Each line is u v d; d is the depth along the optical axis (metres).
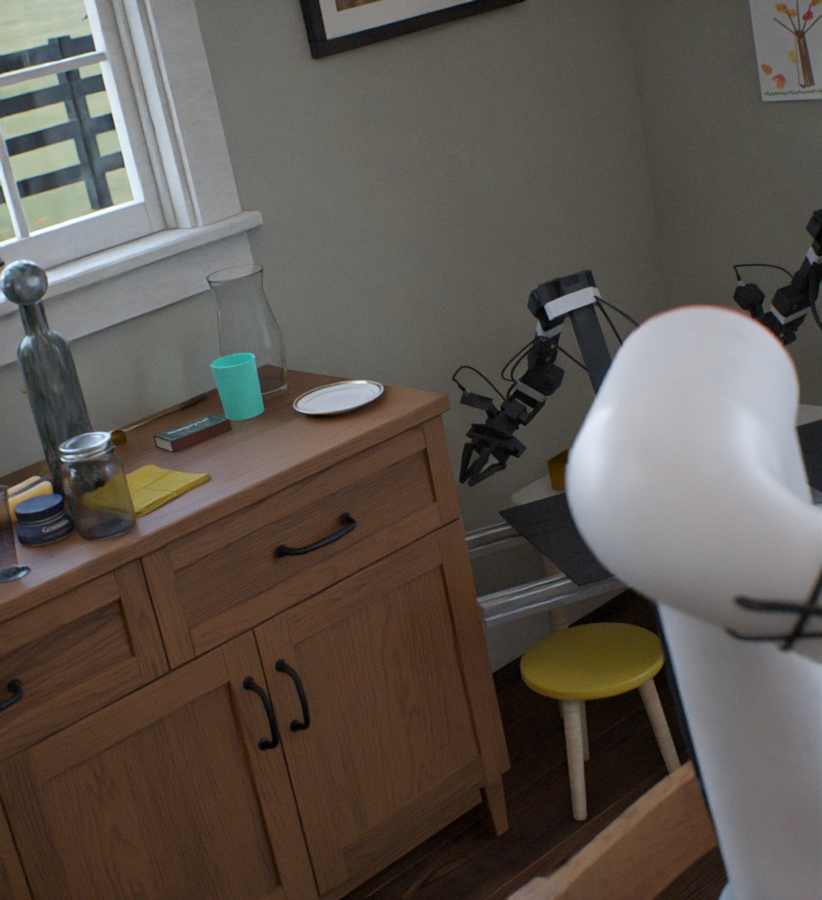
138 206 2.914
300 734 2.603
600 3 3.547
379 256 3.225
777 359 0.985
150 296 2.866
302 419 2.714
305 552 2.510
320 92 3.076
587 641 3.035
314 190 3.097
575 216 3.582
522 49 3.410
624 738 3.223
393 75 3.188
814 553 0.816
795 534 0.820
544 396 3.064
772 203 3.508
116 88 2.855
